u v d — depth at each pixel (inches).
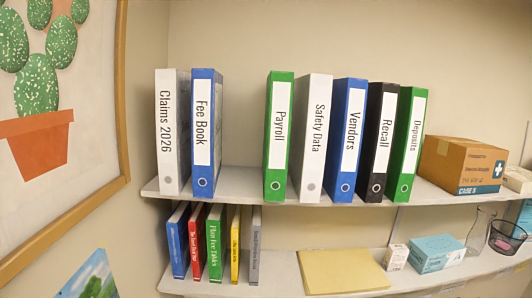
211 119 20.24
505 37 26.98
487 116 30.63
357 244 36.16
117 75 17.32
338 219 34.92
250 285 28.14
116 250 18.75
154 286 26.71
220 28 28.27
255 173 29.67
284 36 28.53
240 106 30.80
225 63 29.42
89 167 15.01
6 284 7.28
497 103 30.01
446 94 29.97
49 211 10.97
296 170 24.61
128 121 20.90
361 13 27.53
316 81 19.41
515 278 41.48
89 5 12.63
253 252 26.79
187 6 27.45
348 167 21.29
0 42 6.75
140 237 23.77
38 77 9.64
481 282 40.46
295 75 29.78
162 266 29.89
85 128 14.36
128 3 17.82
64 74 11.68
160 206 29.82
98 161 16.11
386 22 27.71
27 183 9.37
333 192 22.30
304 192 21.89
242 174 29.09
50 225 10.70
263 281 28.99
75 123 13.25
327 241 35.92
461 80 29.34
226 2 27.40
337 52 28.95
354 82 19.38
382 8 27.23
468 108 30.40
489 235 33.65
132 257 21.67
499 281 41.05
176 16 27.77
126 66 19.46
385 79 29.70
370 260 32.16
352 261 32.16
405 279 28.12
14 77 8.02
